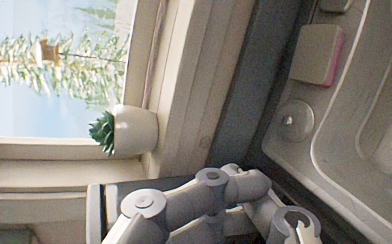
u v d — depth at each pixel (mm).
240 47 302
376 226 177
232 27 278
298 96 301
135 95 331
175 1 236
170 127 239
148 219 55
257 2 263
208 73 281
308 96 285
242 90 320
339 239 193
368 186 242
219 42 264
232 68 314
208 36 252
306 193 279
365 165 314
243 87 318
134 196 66
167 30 259
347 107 279
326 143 294
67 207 268
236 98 323
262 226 71
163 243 62
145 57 308
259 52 299
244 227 84
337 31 213
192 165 380
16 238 234
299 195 272
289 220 63
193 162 377
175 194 68
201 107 304
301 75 265
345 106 274
